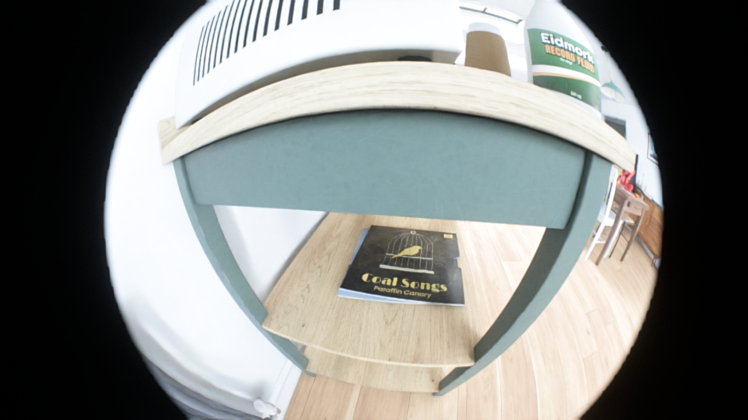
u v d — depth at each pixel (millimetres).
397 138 126
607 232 1323
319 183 152
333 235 698
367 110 119
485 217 143
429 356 315
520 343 646
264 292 485
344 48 84
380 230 702
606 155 66
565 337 563
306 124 129
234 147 146
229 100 126
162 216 171
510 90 73
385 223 766
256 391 330
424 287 470
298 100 95
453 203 142
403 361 310
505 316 230
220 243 262
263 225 490
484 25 114
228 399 209
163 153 132
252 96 94
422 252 591
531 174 118
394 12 66
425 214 151
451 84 80
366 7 65
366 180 145
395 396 529
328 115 124
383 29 74
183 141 119
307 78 87
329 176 148
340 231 720
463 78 77
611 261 897
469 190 135
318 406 464
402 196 147
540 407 297
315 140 135
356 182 147
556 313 722
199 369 174
